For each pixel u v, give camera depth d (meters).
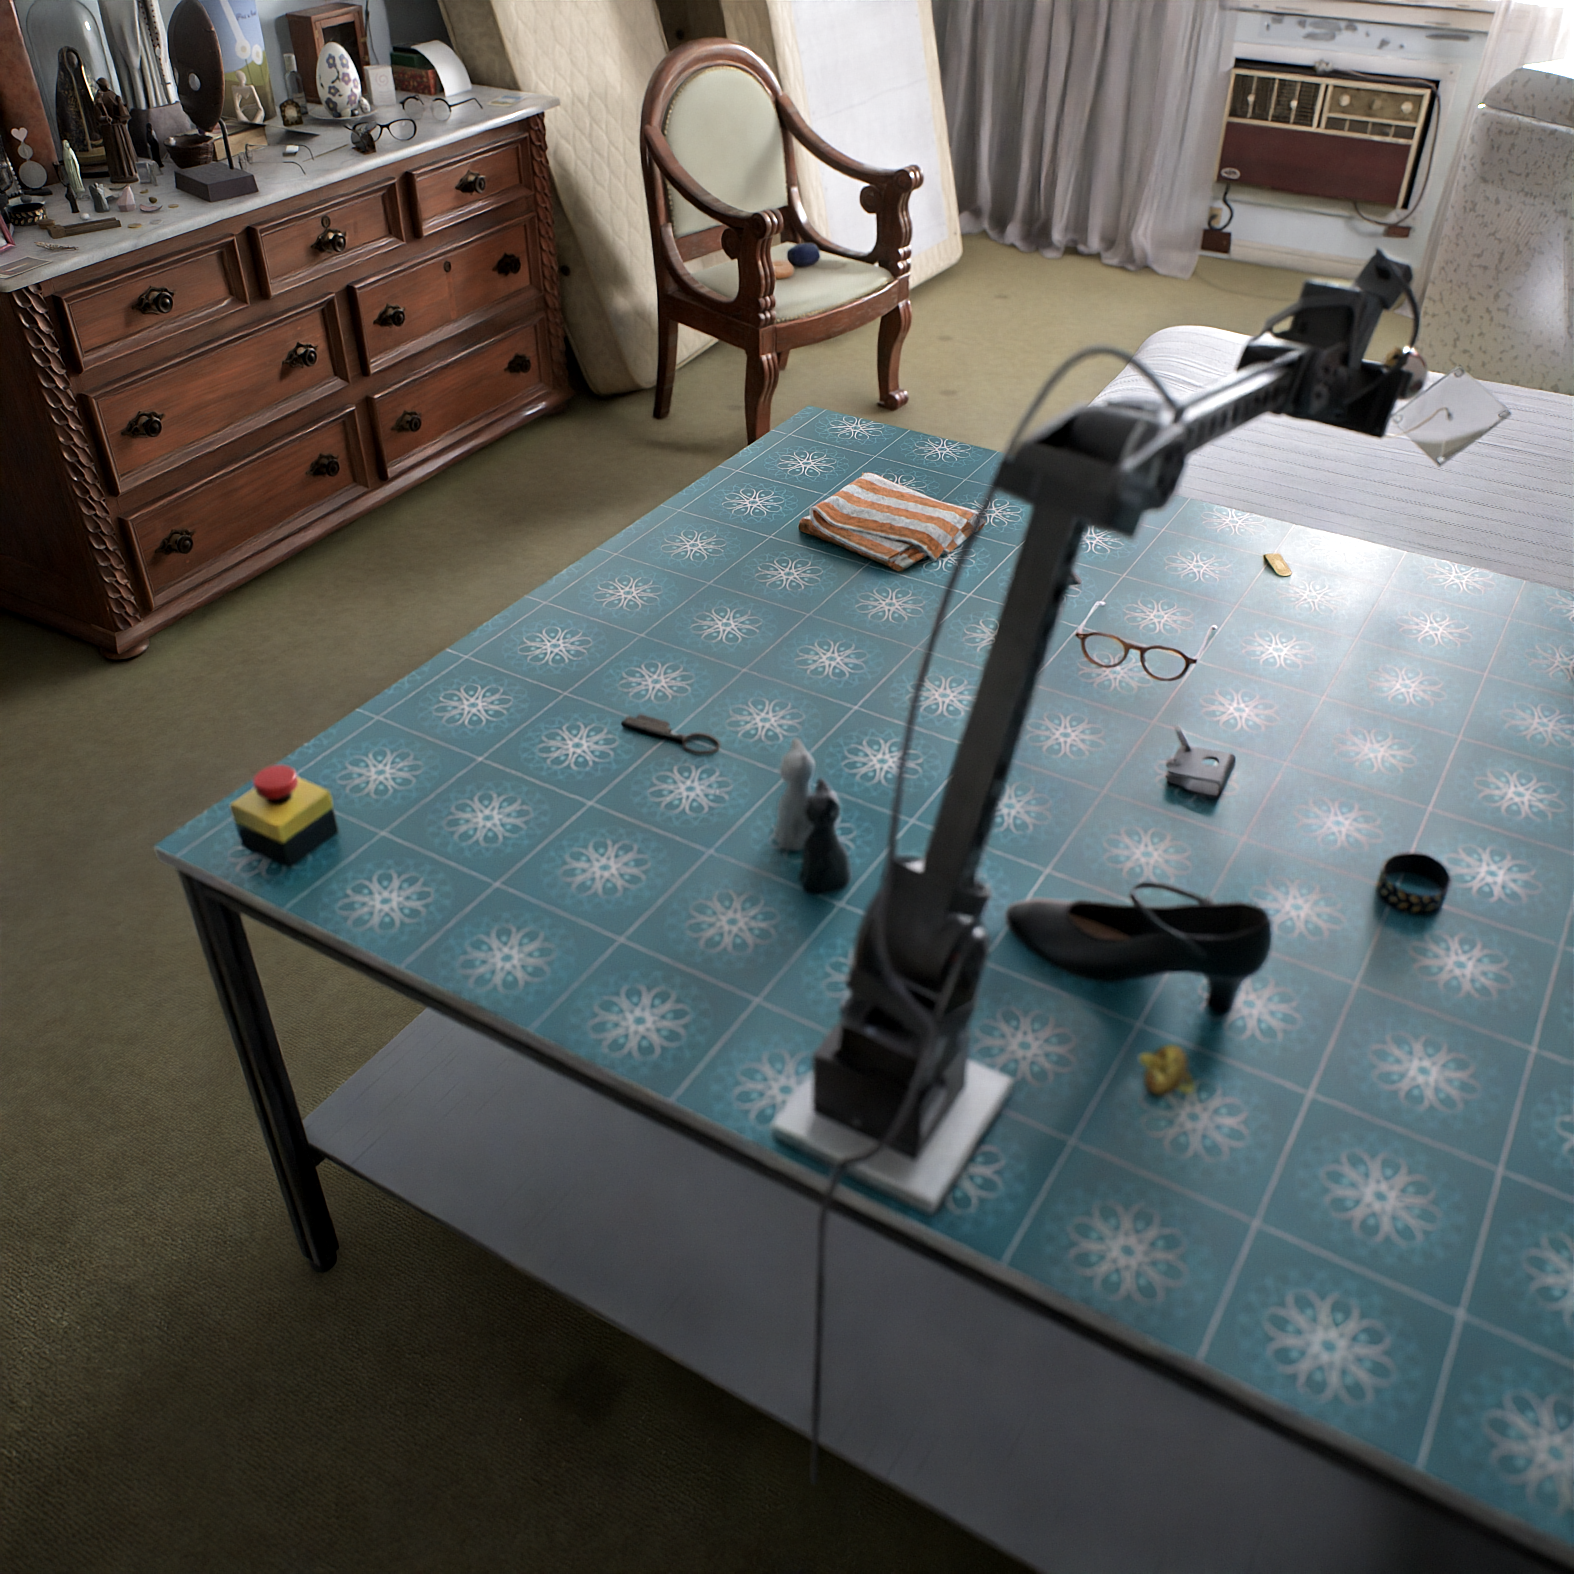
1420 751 1.614
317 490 3.381
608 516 3.595
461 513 3.607
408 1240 1.944
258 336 3.099
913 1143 1.143
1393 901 1.405
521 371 3.843
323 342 3.260
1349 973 1.340
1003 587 1.899
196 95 2.833
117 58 3.071
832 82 4.280
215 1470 1.696
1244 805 1.537
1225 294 4.868
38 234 2.748
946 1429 1.497
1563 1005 1.308
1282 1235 1.116
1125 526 1.035
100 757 2.801
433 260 3.468
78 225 2.762
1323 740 1.630
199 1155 2.054
